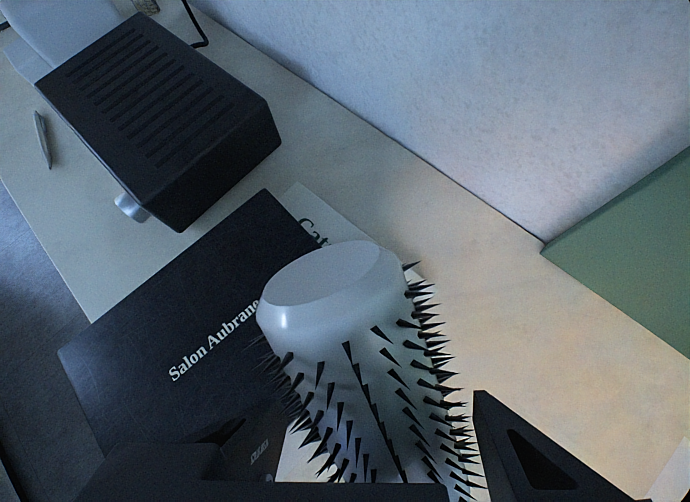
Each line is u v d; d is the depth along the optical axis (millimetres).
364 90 382
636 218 225
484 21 223
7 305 1379
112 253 386
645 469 258
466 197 368
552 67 213
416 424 98
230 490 67
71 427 1164
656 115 189
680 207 198
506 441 92
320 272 99
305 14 359
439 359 112
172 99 355
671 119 185
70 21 467
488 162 319
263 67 482
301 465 285
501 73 242
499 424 97
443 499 60
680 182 188
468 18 230
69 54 492
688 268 222
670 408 272
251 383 209
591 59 193
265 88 465
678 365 284
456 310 322
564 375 291
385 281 87
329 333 81
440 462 107
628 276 267
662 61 169
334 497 63
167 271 246
